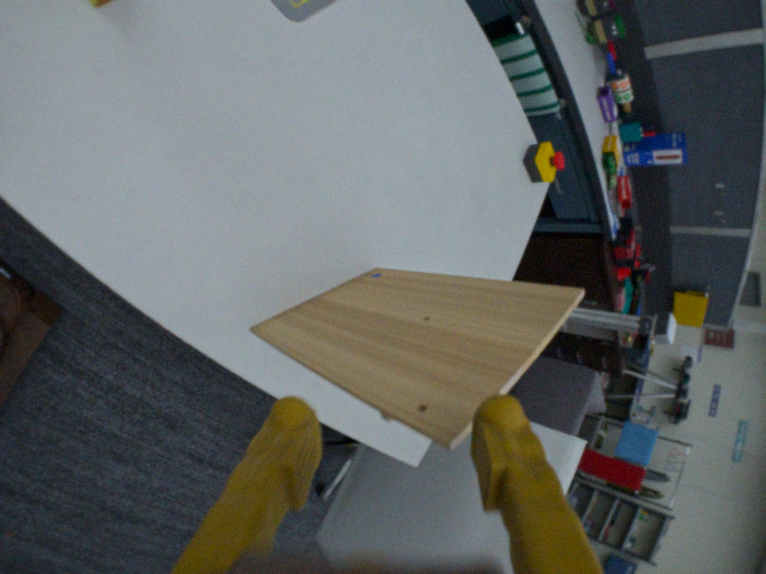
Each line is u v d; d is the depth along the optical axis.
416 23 0.472
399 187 0.481
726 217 1.047
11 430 0.651
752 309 2.878
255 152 0.346
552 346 2.068
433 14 0.495
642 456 2.568
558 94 0.746
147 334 0.924
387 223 0.473
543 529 0.065
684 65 0.754
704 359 3.085
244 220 0.349
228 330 0.349
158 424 0.954
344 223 0.429
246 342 0.363
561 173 0.956
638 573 2.262
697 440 2.670
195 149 0.306
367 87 0.428
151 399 0.938
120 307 0.866
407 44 0.464
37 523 0.673
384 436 0.515
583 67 0.755
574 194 0.990
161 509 0.954
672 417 2.882
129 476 0.888
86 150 0.240
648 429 2.680
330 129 0.401
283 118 0.361
